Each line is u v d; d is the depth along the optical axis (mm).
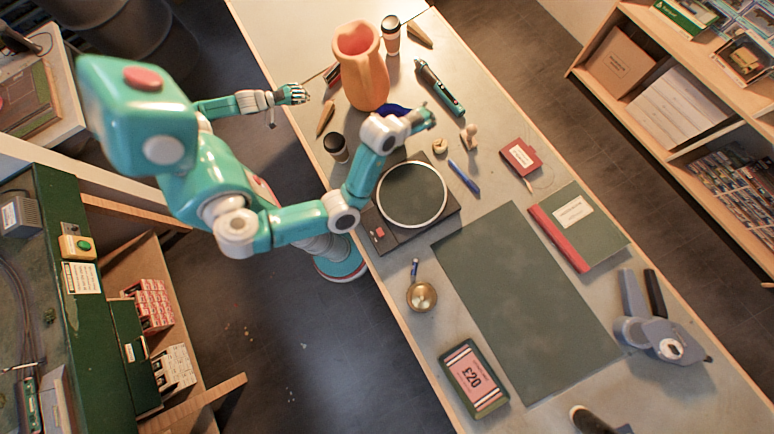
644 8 1279
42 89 1270
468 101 843
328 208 600
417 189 750
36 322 982
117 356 1040
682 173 1478
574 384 644
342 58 671
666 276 1461
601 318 665
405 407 1501
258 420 1595
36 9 2041
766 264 1334
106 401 938
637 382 627
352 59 665
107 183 1432
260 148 2006
